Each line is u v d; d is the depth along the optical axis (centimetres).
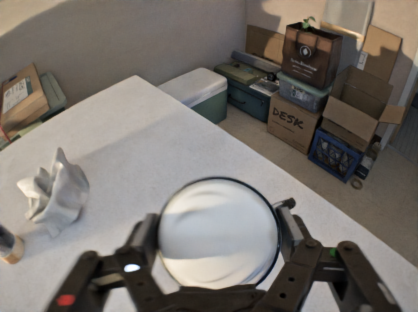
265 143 177.5
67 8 105.1
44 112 76.9
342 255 9.3
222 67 201.3
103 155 55.2
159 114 65.4
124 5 129.0
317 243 10.4
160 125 61.9
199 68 189.3
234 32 207.9
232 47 217.3
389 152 164.1
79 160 54.4
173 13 156.7
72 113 69.8
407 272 30.1
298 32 123.0
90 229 41.1
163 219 13.9
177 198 14.0
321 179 151.0
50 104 85.3
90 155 55.4
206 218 13.2
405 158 158.1
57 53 116.7
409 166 151.8
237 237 12.7
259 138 181.6
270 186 46.8
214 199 13.4
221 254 12.6
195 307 7.7
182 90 165.3
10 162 55.4
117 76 156.0
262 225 12.8
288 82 146.6
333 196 140.7
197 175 49.7
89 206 44.9
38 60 110.0
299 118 154.1
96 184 48.9
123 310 30.7
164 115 64.9
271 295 7.3
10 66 98.2
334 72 133.7
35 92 75.7
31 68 98.6
